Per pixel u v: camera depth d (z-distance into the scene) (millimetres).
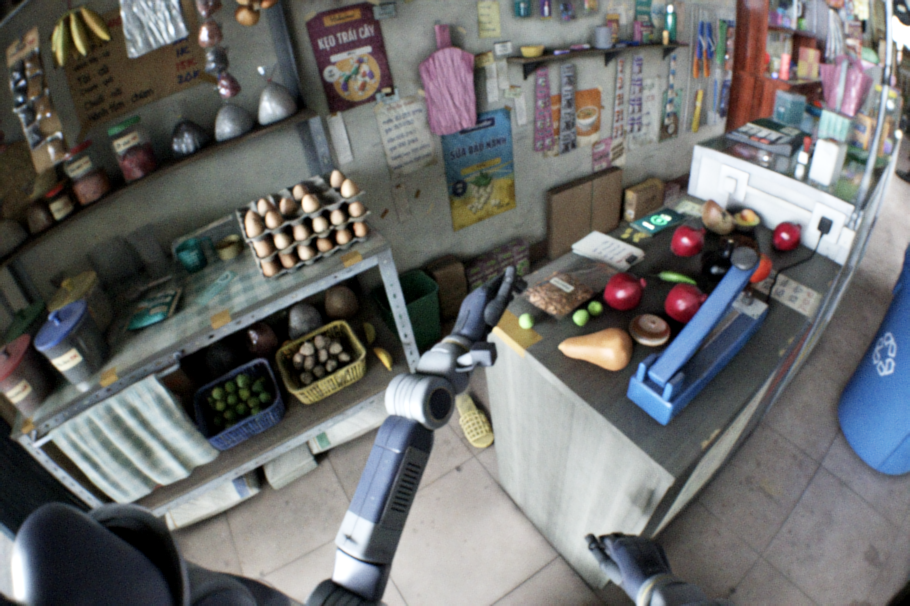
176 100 1000
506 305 600
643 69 2022
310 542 1188
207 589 176
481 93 1588
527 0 1443
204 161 1144
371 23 1212
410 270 1841
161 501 1001
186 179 1136
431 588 1056
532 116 1787
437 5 1296
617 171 2200
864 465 1056
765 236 919
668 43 1884
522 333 758
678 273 805
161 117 997
